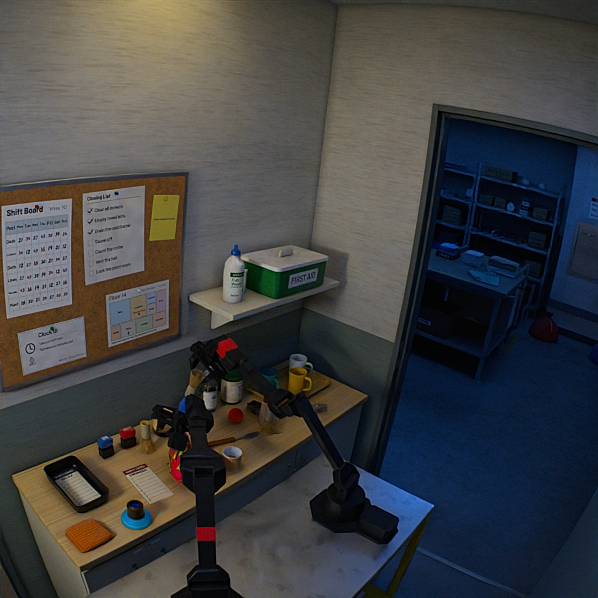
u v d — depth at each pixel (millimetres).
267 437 1652
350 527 1364
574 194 4907
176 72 1327
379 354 2003
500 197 6145
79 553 1019
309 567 1205
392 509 1464
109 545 1073
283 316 2123
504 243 6327
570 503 2450
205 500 964
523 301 5948
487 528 2304
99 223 1273
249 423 1722
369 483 1590
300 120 1832
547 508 2429
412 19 1599
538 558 2035
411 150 1738
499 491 2616
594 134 1275
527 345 4902
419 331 4341
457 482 2710
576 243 5002
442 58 1568
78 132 1150
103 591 1006
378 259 1925
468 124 6305
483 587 1885
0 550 1215
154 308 1522
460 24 1485
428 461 2914
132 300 1443
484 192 6344
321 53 1803
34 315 1183
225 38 1420
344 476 1383
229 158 1610
